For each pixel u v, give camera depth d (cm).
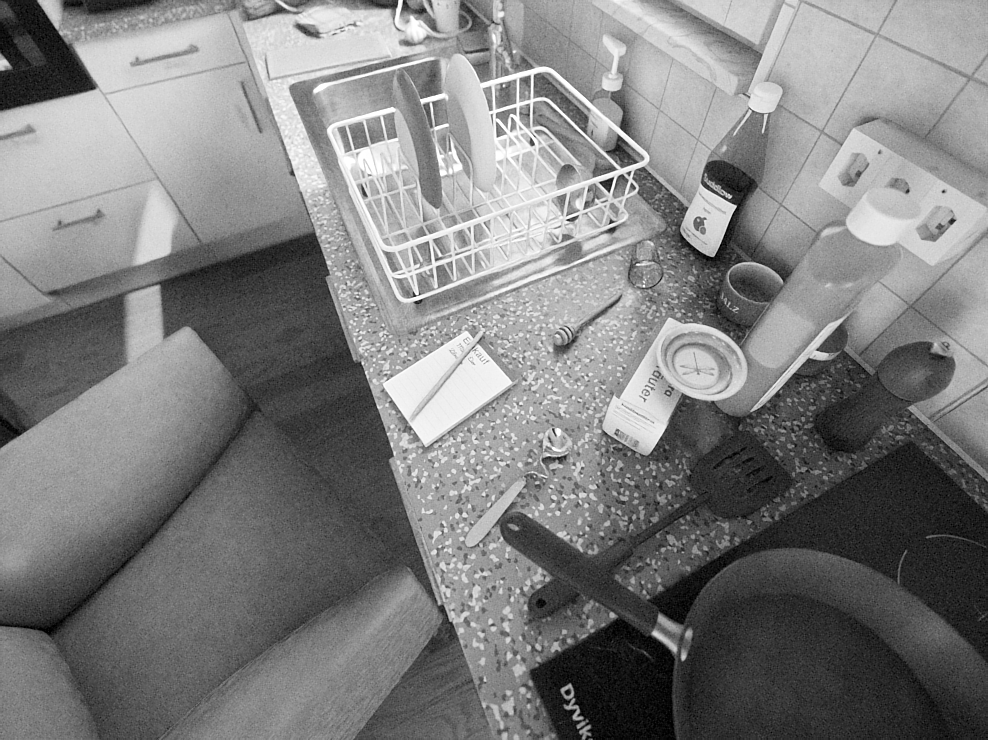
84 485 80.6
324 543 92.9
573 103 99.8
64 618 87.6
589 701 41.4
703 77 65.9
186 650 80.6
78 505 80.2
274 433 111.5
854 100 51.5
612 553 47.2
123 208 169.8
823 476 52.8
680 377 50.5
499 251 75.4
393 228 79.3
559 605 45.1
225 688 64.2
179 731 61.3
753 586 44.8
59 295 188.2
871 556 47.5
